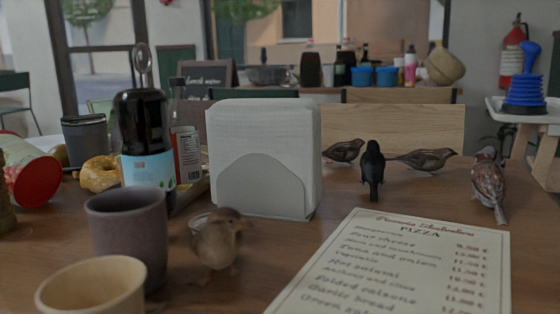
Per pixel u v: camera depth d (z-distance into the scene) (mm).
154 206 415
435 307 400
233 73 3091
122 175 574
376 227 571
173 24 3621
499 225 566
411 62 2011
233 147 609
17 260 521
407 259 487
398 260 486
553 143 1195
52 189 720
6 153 658
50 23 4023
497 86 2950
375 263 481
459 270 461
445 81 2015
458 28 2934
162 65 3748
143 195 469
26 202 677
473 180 633
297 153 579
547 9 2741
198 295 435
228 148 612
